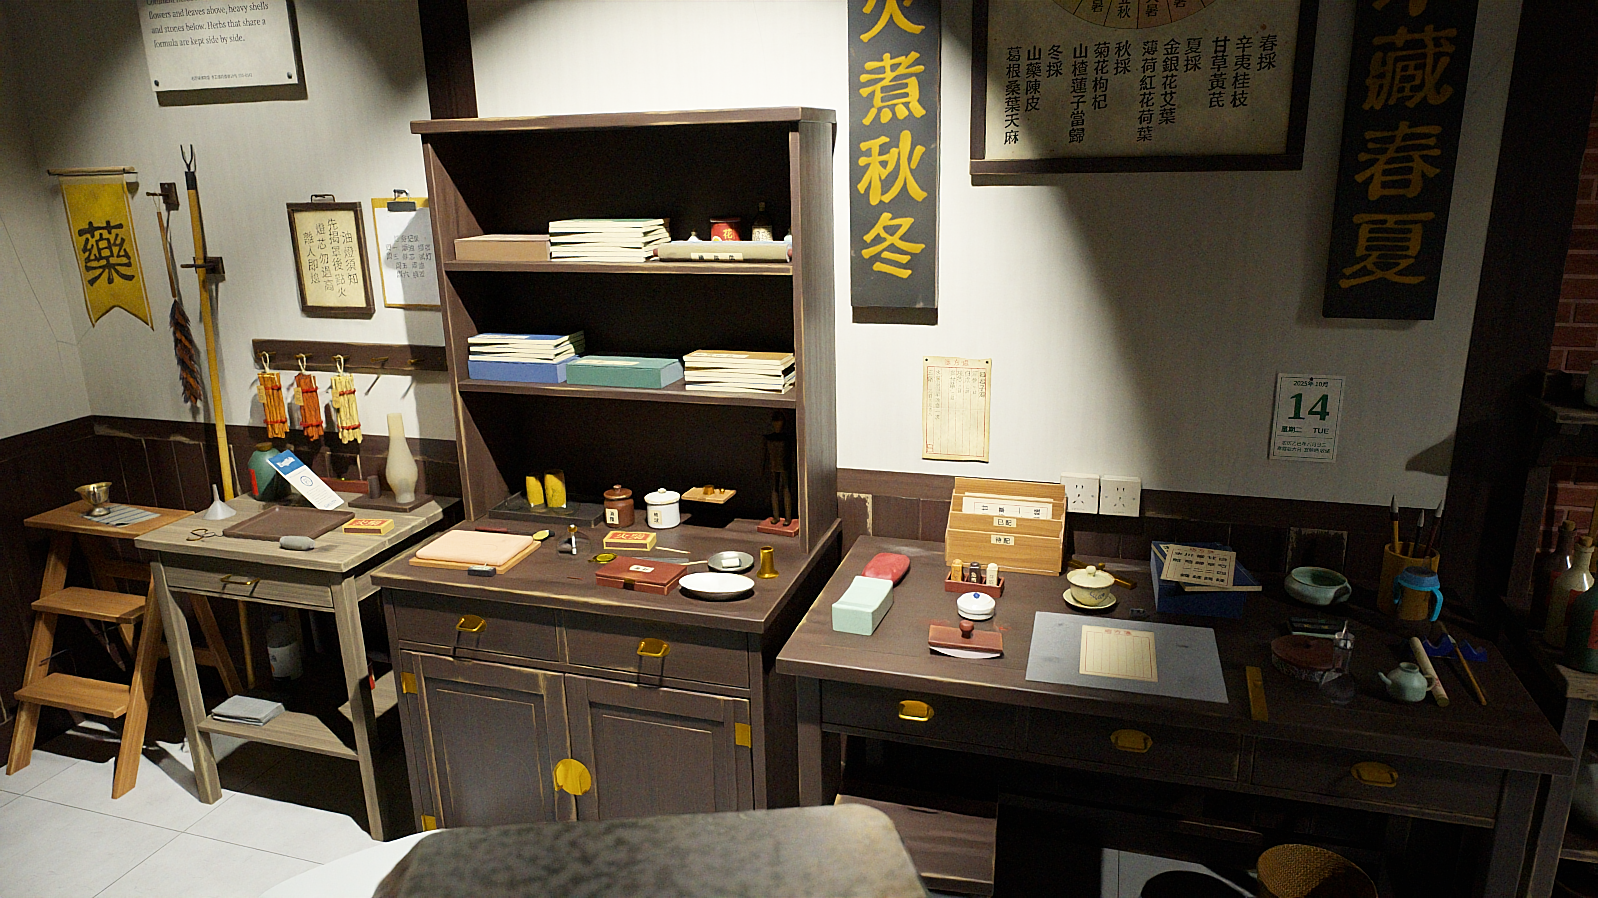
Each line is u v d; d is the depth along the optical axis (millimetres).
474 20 2512
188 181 2867
